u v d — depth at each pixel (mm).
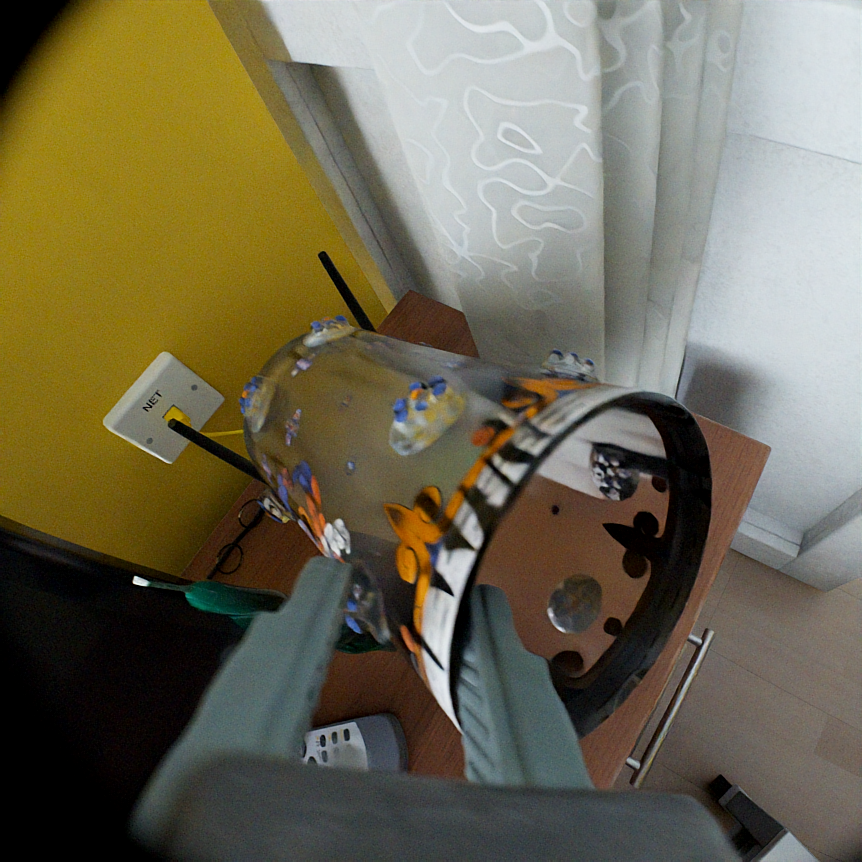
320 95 509
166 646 243
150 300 399
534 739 77
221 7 406
